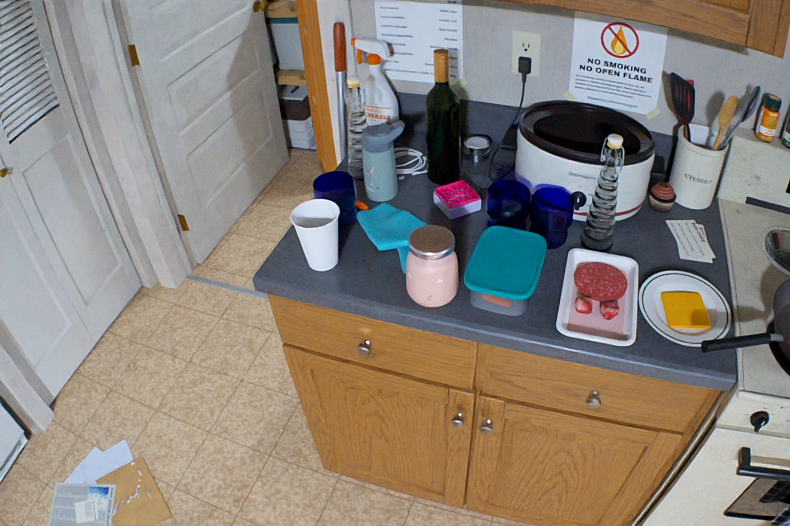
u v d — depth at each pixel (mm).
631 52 1131
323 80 2485
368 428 1353
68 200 1897
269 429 1867
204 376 2046
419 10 1247
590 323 940
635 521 1280
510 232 1044
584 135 1221
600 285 991
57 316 1936
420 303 993
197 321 2260
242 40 2425
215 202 2520
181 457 1782
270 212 2783
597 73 1198
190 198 2330
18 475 1681
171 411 1927
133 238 2247
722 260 1040
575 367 958
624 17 808
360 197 1253
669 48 1087
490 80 1313
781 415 812
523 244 1017
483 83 1325
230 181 2604
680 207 1176
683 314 927
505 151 1367
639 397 953
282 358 2099
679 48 1076
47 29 1557
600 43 1146
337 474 1731
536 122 1173
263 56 2624
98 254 2118
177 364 2093
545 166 1094
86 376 2051
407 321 1003
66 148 1827
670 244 1085
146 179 2083
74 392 1989
